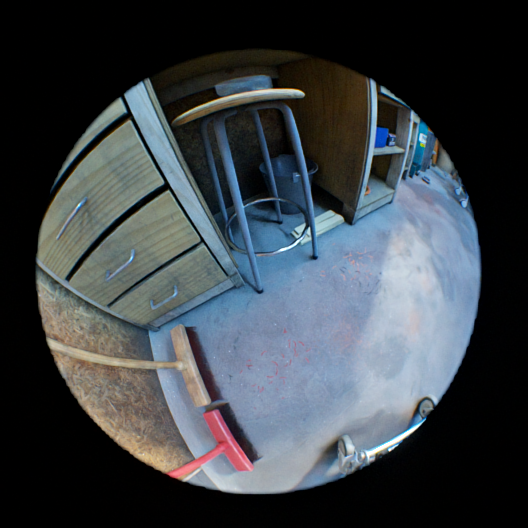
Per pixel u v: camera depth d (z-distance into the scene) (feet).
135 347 1.702
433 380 0.896
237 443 1.013
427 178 2.981
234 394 1.570
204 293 2.050
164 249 1.212
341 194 2.277
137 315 1.603
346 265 2.159
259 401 1.484
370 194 2.328
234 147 2.396
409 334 1.418
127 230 0.909
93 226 0.706
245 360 1.782
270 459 0.997
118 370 1.169
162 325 2.224
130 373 1.325
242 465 0.787
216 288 2.091
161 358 1.936
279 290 2.179
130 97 0.291
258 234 2.785
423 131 1.540
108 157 0.486
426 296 1.562
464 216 1.920
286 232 2.689
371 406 1.122
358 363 1.471
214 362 1.823
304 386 1.491
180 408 1.505
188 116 0.590
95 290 1.033
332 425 1.136
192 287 1.739
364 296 1.870
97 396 0.649
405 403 0.940
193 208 1.140
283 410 1.378
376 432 0.871
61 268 0.647
